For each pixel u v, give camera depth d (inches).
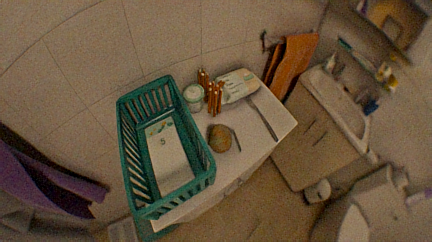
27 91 5.00
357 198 24.32
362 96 22.01
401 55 10.99
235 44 18.16
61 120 9.10
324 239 26.53
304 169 33.87
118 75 11.44
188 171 13.16
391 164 17.29
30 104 5.64
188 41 13.97
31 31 3.54
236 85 18.55
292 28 22.74
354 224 21.17
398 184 13.08
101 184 19.65
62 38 5.81
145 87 13.30
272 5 16.31
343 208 26.23
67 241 13.10
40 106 6.61
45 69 5.76
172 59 14.33
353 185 30.22
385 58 14.82
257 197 43.17
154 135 15.04
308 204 39.56
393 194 13.71
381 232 18.92
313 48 25.07
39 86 5.86
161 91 16.32
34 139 7.12
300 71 29.81
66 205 11.73
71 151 11.85
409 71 10.05
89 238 18.80
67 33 5.94
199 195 12.72
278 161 44.42
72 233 15.44
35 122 6.67
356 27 18.98
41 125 7.37
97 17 7.04
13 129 4.60
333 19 23.60
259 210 40.76
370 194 20.24
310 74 27.59
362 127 21.32
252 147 15.92
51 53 5.63
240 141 16.28
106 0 6.73
